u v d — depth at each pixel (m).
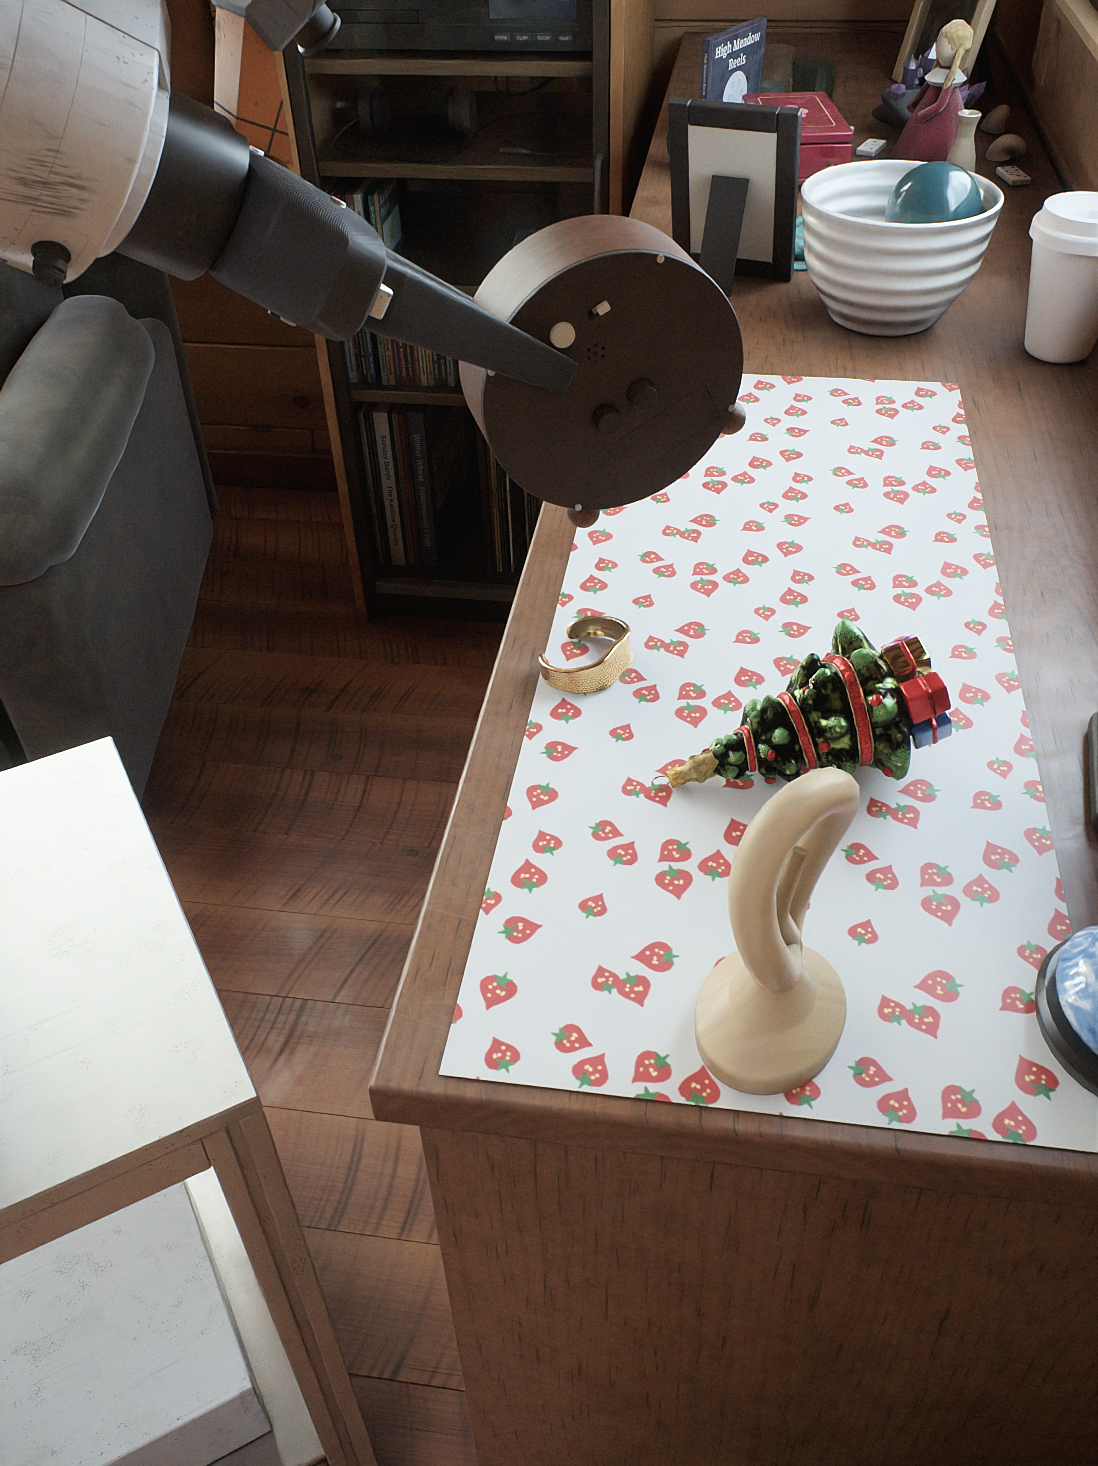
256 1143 0.794
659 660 0.794
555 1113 0.555
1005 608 0.829
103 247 0.397
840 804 0.493
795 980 0.521
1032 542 0.888
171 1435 1.087
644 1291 0.675
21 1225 0.733
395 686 2.248
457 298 0.443
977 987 0.597
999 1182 0.536
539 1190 0.620
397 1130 1.575
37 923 0.877
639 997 0.597
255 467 2.760
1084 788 0.699
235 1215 0.829
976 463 0.974
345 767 2.088
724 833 0.678
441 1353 1.368
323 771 2.084
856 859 0.661
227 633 2.383
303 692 2.242
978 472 0.963
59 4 0.348
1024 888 0.643
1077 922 0.627
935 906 0.635
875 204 1.192
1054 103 1.476
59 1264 1.196
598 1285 0.678
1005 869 0.653
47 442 1.669
